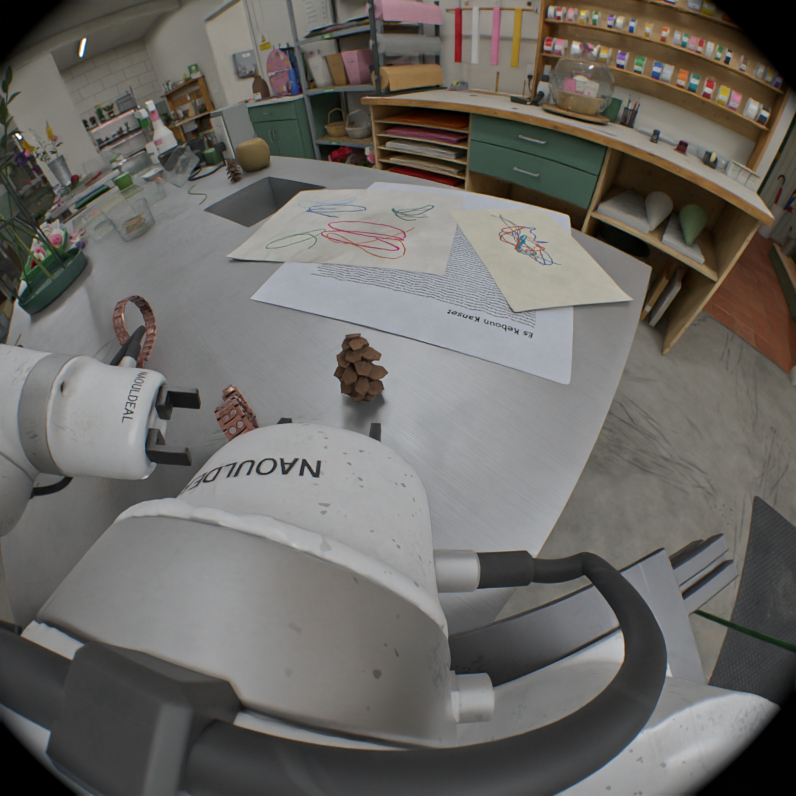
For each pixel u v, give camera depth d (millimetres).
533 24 985
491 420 209
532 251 317
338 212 397
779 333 1333
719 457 969
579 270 296
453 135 1402
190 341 279
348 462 74
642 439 1075
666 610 100
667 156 761
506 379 226
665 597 104
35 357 120
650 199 1083
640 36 661
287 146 2338
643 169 1199
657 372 1248
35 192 3003
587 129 872
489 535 167
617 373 221
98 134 3341
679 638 90
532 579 66
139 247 442
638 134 967
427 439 205
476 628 114
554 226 351
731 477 909
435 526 174
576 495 994
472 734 77
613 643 95
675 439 1052
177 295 329
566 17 851
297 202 437
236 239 390
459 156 1460
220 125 557
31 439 107
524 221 358
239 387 241
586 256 312
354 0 1344
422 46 1249
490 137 1188
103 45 2186
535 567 68
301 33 1767
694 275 1210
